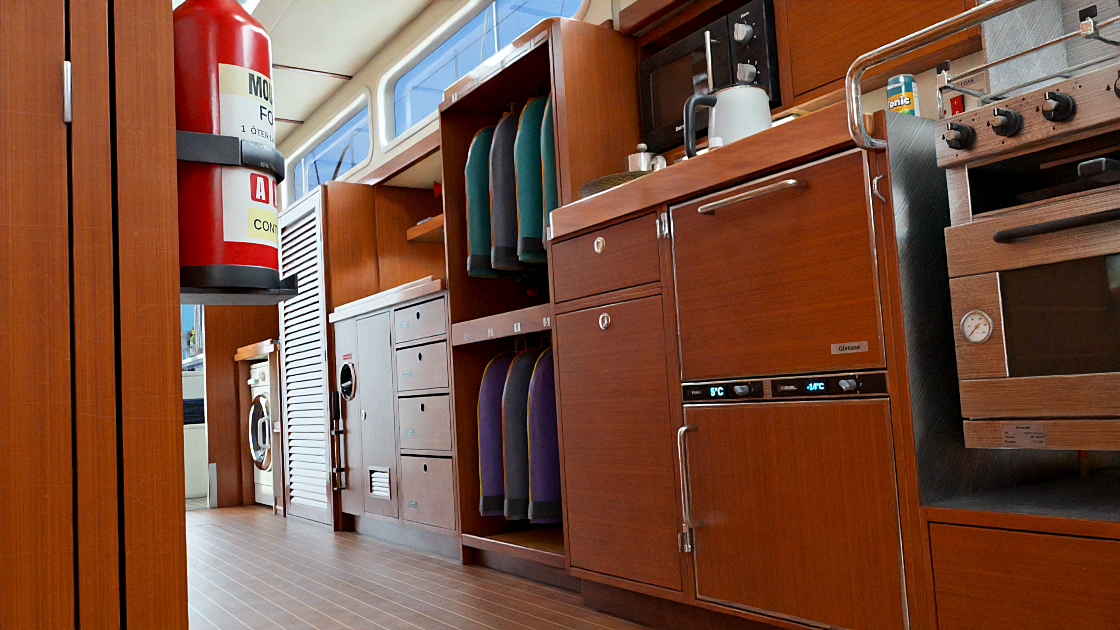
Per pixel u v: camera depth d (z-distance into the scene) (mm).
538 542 2546
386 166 3601
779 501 1503
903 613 1305
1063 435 1171
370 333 3268
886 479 1327
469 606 2130
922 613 1278
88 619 599
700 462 1666
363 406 3331
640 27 2264
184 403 5426
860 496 1366
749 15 1964
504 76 2525
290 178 4871
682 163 1680
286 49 3608
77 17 631
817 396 1436
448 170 2766
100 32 639
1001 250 1234
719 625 1690
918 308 1327
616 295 1879
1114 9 1619
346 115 4099
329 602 2266
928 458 1304
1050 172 1357
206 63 844
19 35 610
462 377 2723
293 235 3983
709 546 1647
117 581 611
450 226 2751
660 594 1765
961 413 1286
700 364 1664
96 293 621
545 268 2621
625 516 1858
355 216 3700
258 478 4713
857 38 1747
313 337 3763
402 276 3771
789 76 1893
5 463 581
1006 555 1173
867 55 1273
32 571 584
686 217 1694
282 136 4750
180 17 848
